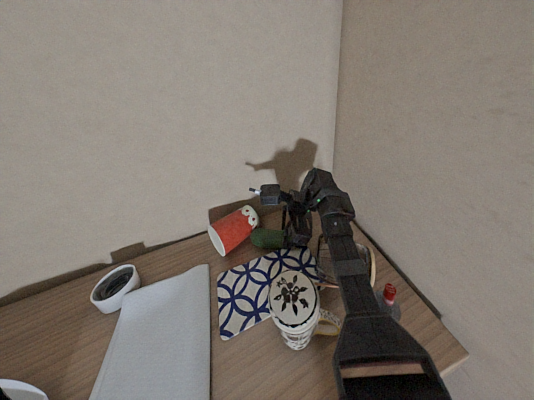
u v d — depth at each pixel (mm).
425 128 342
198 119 456
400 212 433
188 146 473
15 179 387
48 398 336
